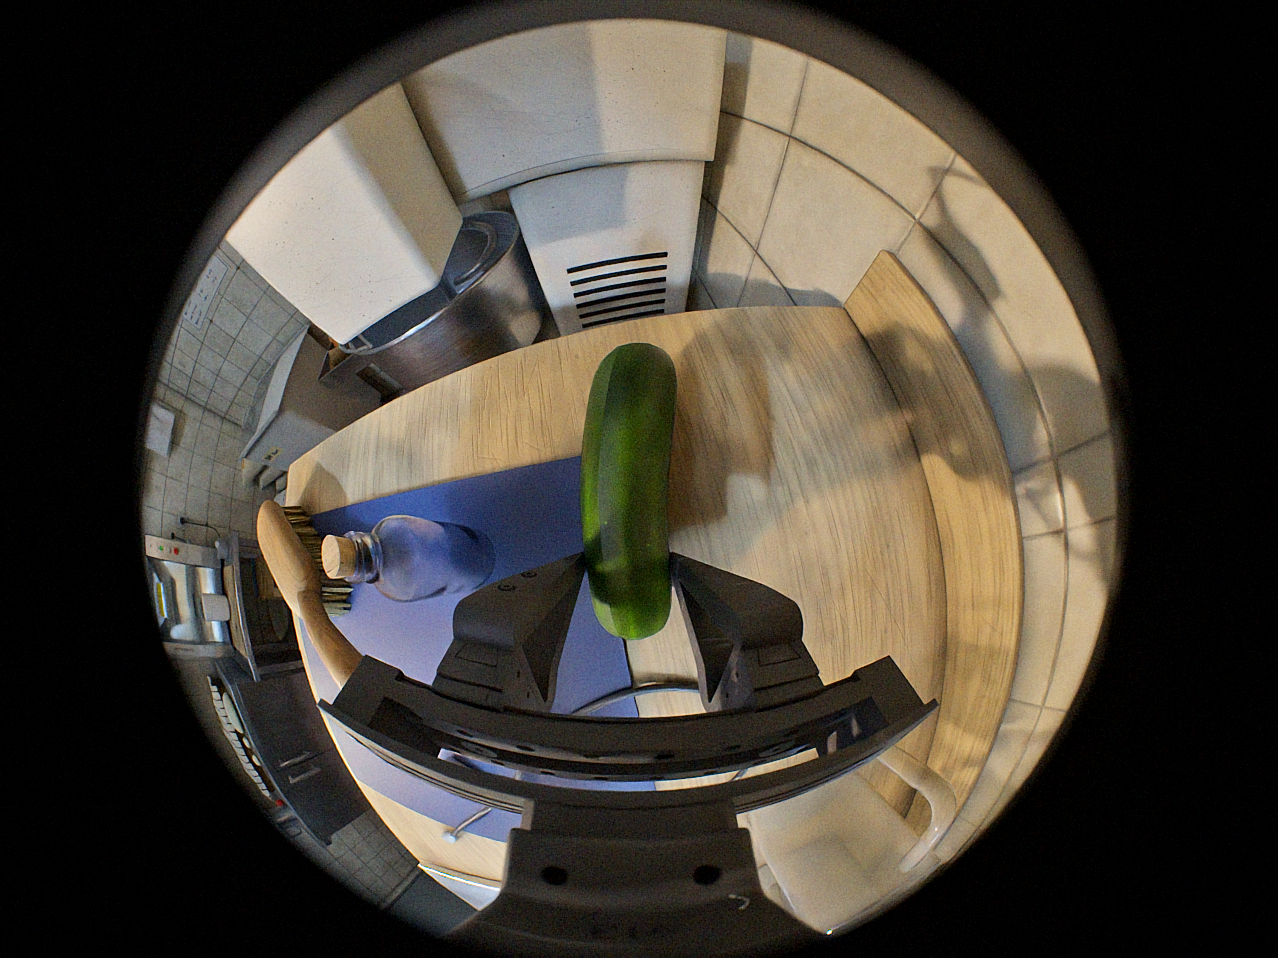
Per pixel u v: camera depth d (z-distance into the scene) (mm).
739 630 64
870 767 101
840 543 154
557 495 165
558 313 503
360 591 151
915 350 139
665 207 315
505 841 91
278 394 467
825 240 196
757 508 162
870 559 150
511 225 491
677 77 93
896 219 103
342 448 186
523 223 297
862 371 184
